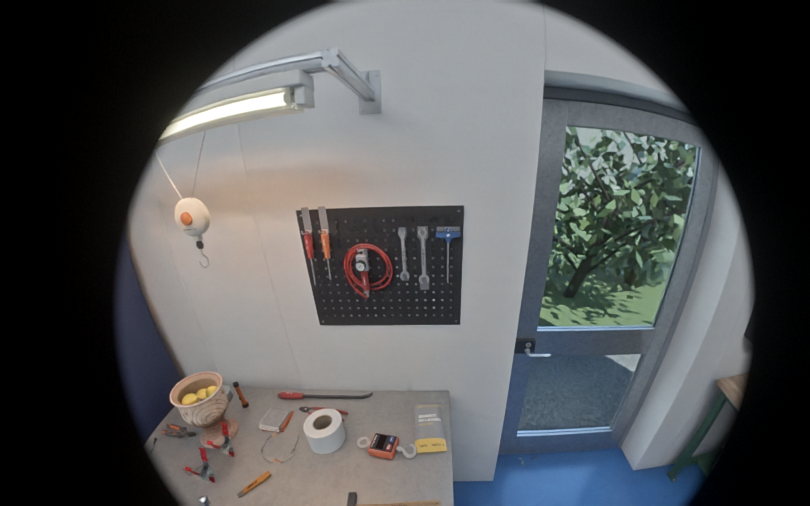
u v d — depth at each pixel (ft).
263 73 1.779
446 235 3.506
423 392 4.616
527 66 2.746
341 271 3.841
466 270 3.849
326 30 2.580
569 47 2.614
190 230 2.647
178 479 3.003
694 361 4.520
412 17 2.537
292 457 3.515
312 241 3.701
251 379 4.862
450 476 3.310
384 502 3.022
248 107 1.913
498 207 3.464
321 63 1.769
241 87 1.764
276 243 3.717
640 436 5.895
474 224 3.565
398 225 3.544
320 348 4.498
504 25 2.552
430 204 3.465
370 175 3.320
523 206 3.450
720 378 4.725
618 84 2.879
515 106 2.944
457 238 3.605
